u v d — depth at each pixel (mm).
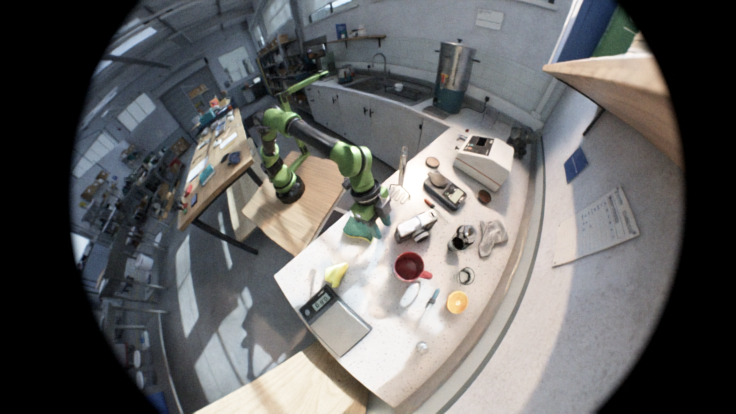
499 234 458
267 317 956
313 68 2112
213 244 1342
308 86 1876
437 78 858
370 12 964
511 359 131
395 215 560
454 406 116
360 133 1786
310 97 2071
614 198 93
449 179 643
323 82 1688
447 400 140
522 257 361
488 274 407
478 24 563
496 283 384
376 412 199
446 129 953
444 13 646
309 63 1990
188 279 1000
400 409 170
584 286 98
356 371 265
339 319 340
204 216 1598
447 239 496
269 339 830
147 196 1763
